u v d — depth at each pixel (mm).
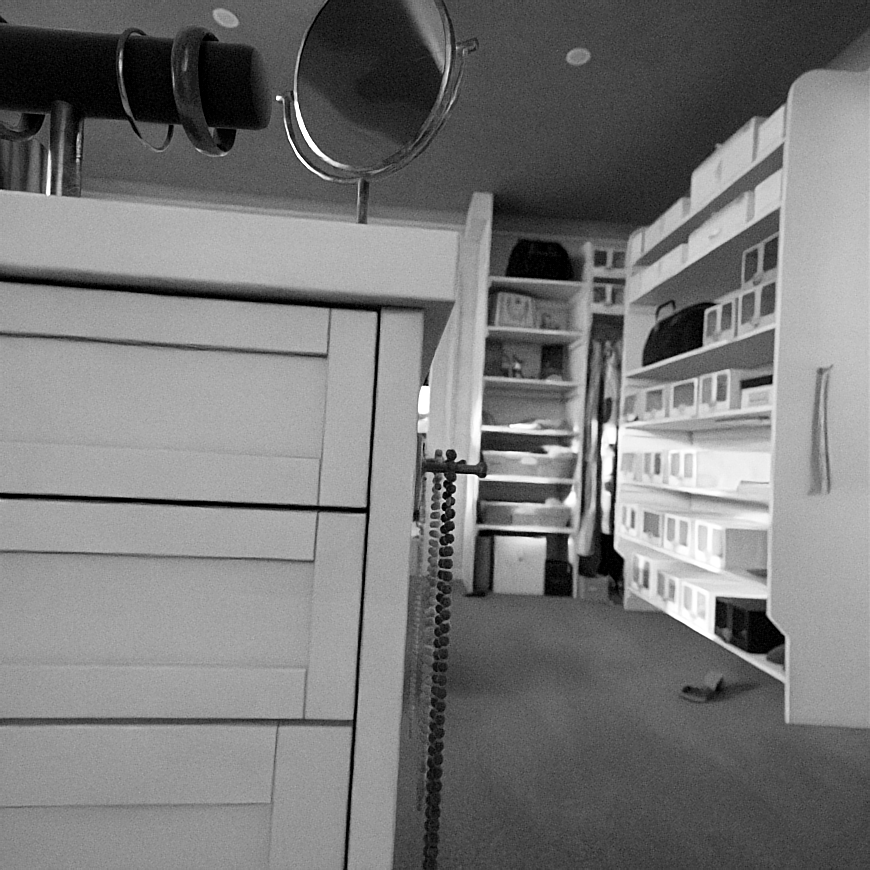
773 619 1940
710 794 1487
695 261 2582
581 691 2075
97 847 282
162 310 286
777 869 1236
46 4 2244
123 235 271
